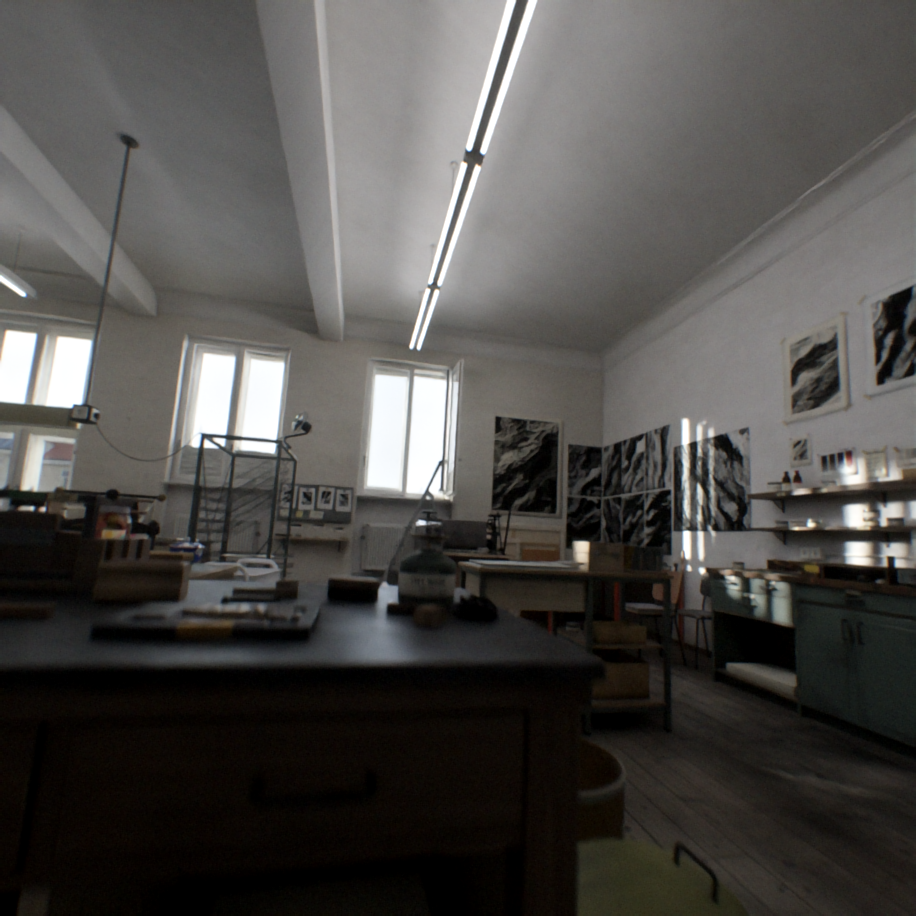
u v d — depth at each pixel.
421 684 0.509
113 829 0.443
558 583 2.714
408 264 5.083
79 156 3.805
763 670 3.606
